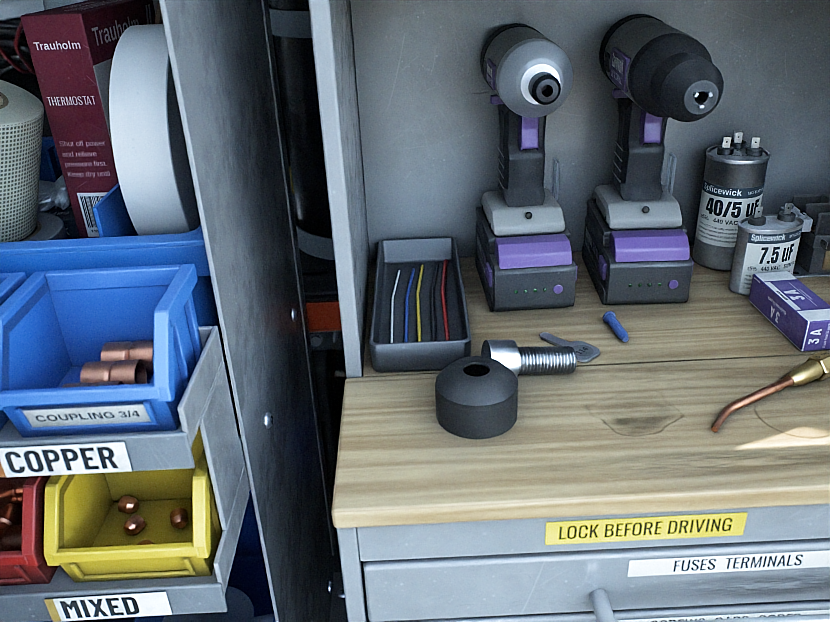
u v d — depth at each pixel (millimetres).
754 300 620
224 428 486
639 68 539
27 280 444
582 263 714
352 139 578
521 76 546
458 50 648
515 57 550
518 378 543
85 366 441
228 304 496
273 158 694
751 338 579
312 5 436
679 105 493
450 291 667
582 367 553
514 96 557
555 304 627
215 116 486
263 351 604
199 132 446
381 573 459
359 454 474
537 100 532
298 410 767
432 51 648
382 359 550
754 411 496
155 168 493
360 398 530
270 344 634
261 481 571
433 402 521
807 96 674
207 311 534
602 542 454
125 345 461
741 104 676
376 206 713
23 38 1456
